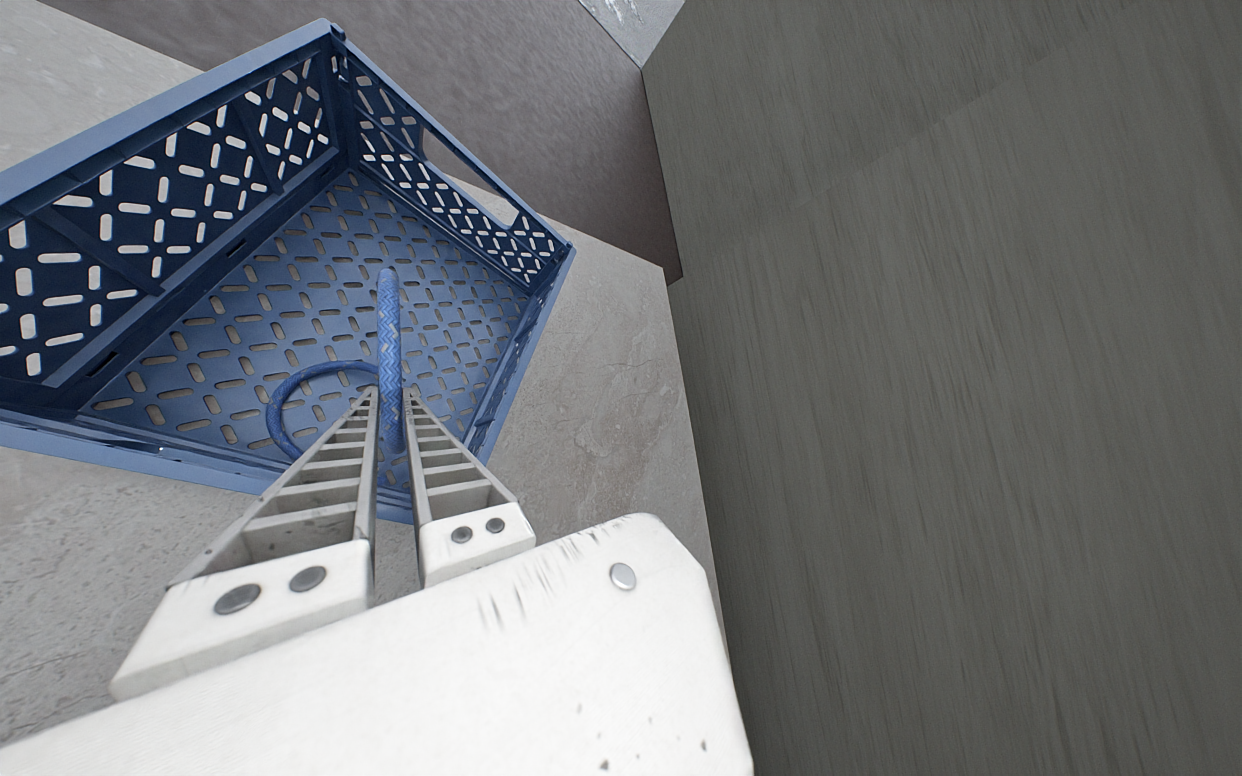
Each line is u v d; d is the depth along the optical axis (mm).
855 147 1391
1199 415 332
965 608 498
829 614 670
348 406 254
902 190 516
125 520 177
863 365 585
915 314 518
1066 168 386
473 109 1246
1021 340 430
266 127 190
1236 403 316
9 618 149
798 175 1594
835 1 1389
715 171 1980
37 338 138
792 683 750
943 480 508
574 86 1759
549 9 1719
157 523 184
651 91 2346
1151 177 342
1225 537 326
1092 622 400
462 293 339
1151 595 364
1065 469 408
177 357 195
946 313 488
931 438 516
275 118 192
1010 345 438
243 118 171
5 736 143
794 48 1545
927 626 538
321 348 247
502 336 364
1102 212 369
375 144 256
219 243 199
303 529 52
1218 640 333
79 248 136
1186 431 339
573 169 1625
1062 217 392
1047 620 430
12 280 121
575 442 424
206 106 151
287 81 186
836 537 647
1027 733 452
